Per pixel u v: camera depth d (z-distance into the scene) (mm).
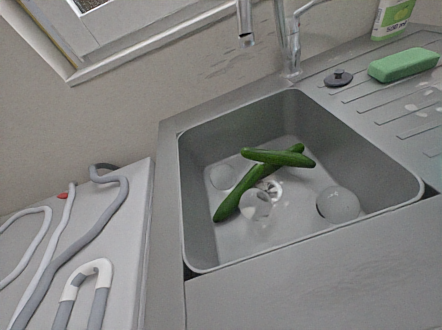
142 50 442
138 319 297
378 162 295
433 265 182
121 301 304
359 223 226
